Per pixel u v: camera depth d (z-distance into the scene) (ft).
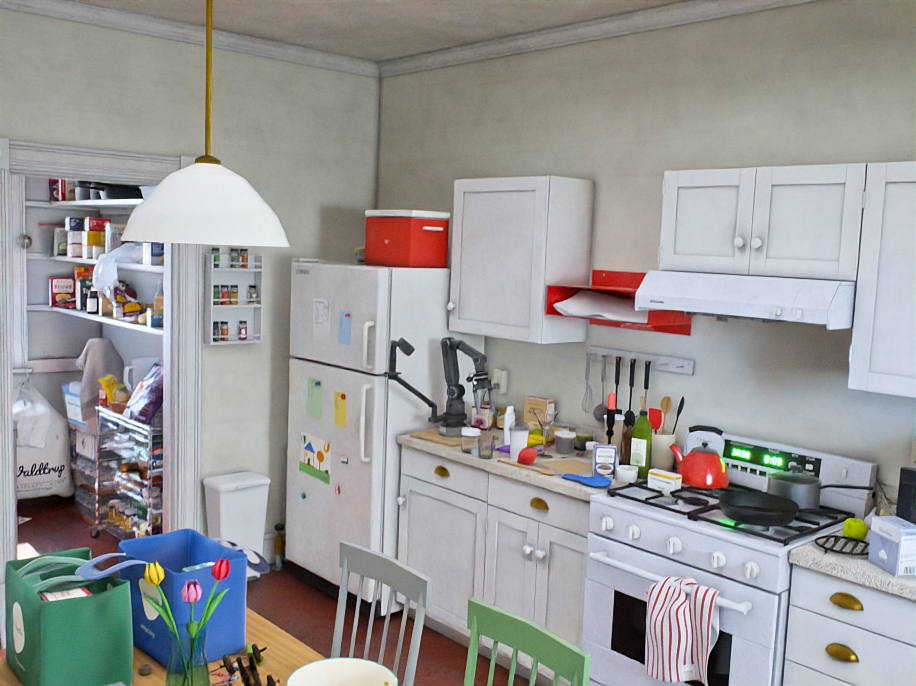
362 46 15.711
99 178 14.049
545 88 14.227
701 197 11.069
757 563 9.468
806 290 9.749
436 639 13.868
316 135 16.538
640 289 11.264
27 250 19.231
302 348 15.313
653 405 12.970
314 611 14.730
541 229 13.002
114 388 17.367
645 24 12.713
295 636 13.778
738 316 10.380
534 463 12.594
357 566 9.068
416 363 14.311
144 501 15.997
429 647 13.584
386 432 14.090
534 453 12.450
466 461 12.938
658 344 12.861
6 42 12.978
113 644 6.952
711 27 12.018
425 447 13.603
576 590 11.647
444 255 14.687
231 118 15.398
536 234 13.078
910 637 8.548
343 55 16.497
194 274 15.204
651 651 10.116
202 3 13.214
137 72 14.261
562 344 14.196
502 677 12.731
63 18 13.426
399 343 12.976
